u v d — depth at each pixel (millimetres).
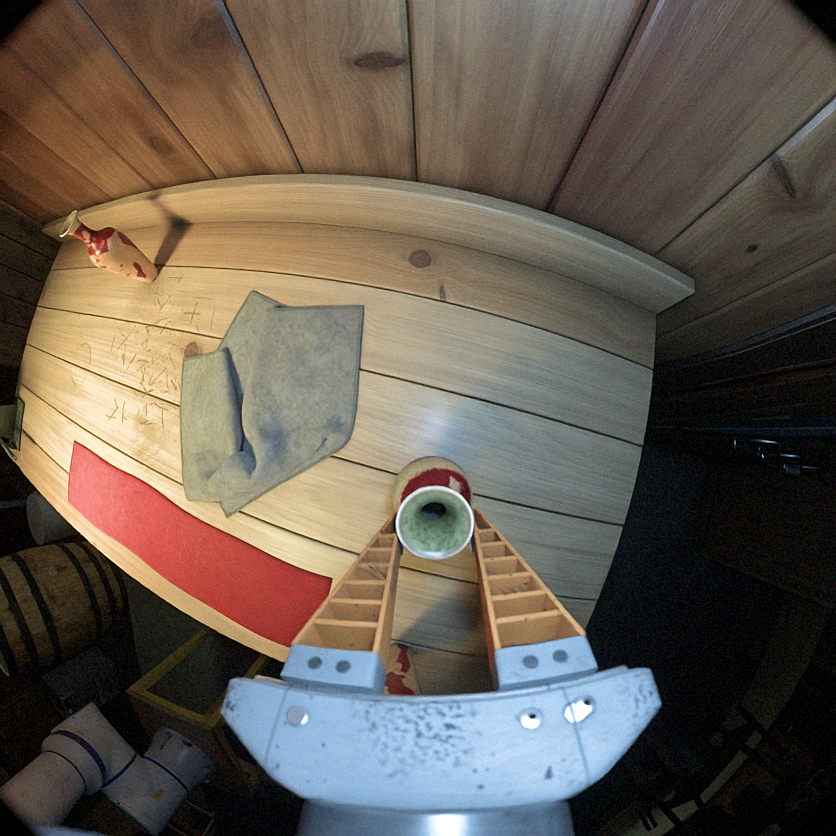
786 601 1000
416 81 134
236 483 263
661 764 810
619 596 1095
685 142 105
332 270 307
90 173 193
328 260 308
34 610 543
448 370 296
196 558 292
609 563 277
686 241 189
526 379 292
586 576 277
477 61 109
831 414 257
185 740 390
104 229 208
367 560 128
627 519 1118
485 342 296
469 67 115
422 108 157
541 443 288
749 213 120
